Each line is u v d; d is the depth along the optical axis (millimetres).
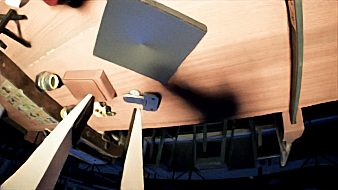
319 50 264
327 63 280
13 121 885
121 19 271
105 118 579
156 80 370
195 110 469
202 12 265
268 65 320
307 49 270
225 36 291
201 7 258
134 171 73
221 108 447
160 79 366
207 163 1836
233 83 373
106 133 715
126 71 391
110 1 247
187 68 360
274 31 263
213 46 311
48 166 59
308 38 253
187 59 343
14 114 790
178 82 396
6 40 356
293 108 355
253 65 327
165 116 512
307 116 2052
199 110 466
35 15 294
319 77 312
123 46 313
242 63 328
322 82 320
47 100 519
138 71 357
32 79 476
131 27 280
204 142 2337
